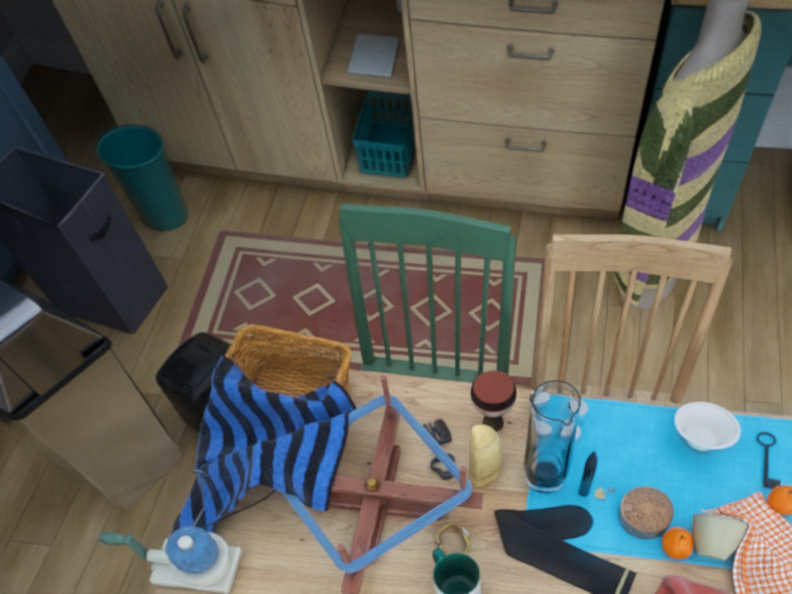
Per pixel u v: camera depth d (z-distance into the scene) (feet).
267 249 8.603
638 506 4.177
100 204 7.109
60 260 7.202
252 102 8.036
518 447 4.489
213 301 8.221
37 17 9.510
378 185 8.719
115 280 7.534
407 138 8.463
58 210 7.788
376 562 4.117
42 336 5.290
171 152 8.770
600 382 7.788
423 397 4.660
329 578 4.069
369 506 4.091
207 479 4.227
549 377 7.806
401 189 8.721
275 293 8.292
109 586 6.643
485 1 6.829
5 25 9.618
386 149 8.424
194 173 9.191
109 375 5.943
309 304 8.224
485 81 7.452
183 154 8.766
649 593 4.043
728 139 6.756
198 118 8.315
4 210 6.728
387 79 7.728
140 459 6.760
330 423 4.120
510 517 4.180
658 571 4.105
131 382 6.178
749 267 8.558
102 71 8.034
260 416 4.348
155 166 8.042
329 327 8.073
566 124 7.732
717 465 4.433
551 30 6.962
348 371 4.501
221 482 4.154
